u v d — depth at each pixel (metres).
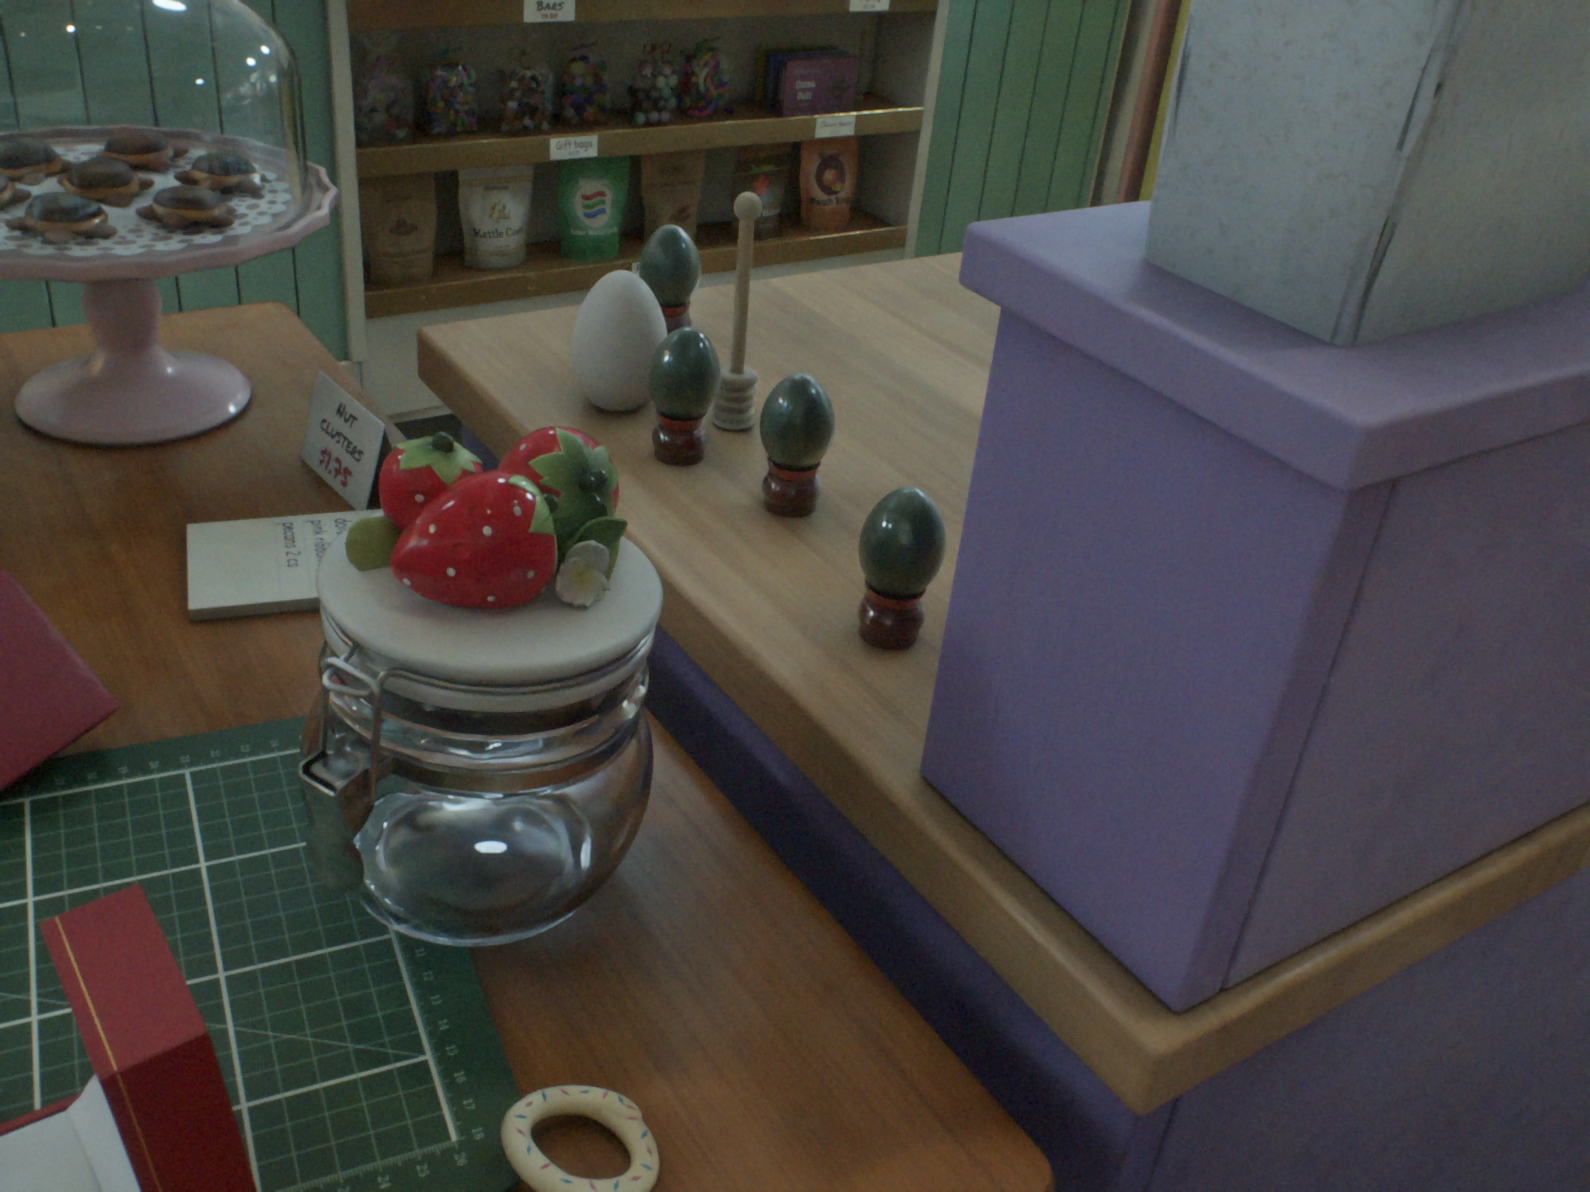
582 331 0.683
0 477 0.681
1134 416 0.373
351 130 1.964
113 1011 0.329
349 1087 0.411
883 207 2.611
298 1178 0.386
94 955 0.342
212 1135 0.341
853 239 2.513
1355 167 0.329
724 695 0.596
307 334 0.848
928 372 0.781
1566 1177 0.793
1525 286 0.377
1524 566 0.392
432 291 2.137
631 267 2.300
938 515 0.535
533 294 2.229
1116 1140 0.445
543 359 0.751
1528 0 0.313
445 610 0.414
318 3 1.877
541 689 0.406
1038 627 0.423
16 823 0.487
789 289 0.867
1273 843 0.392
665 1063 0.432
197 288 1.968
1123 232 0.403
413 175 2.127
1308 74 0.333
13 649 0.498
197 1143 0.339
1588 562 0.413
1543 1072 0.661
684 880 0.498
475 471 0.427
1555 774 0.480
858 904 0.543
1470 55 0.311
